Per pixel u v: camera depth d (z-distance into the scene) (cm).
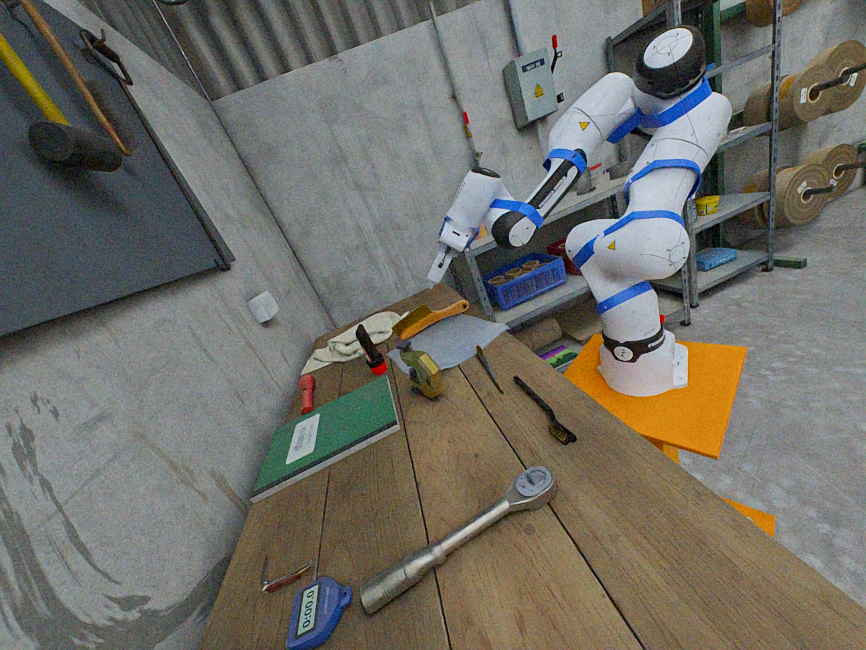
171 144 92.5
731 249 201.9
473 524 36.5
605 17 171.7
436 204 182.1
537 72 160.7
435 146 172.6
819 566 82.0
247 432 68.2
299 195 165.5
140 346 51.6
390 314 115.7
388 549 39.9
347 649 32.1
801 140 223.5
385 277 188.4
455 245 74.1
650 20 154.2
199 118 124.2
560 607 28.9
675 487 34.1
